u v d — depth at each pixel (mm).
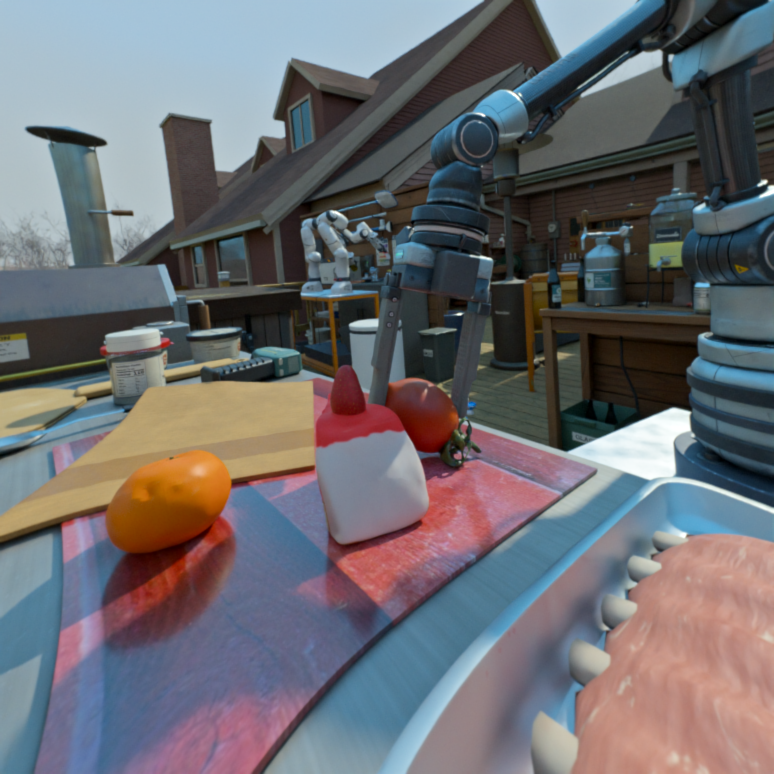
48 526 344
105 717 205
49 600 274
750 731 158
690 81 468
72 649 236
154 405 556
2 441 512
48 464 452
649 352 2131
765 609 198
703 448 576
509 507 299
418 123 9370
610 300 2038
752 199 476
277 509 316
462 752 163
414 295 4031
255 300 2941
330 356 3716
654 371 2194
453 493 320
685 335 1666
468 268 352
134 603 249
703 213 502
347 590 235
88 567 284
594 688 177
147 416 529
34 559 312
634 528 256
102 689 214
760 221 476
